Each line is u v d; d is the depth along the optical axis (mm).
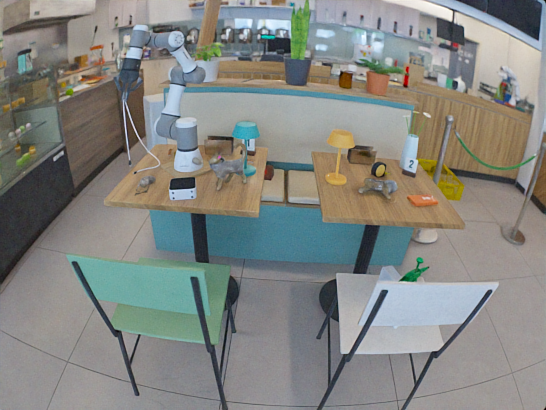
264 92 1873
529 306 1480
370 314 744
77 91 2419
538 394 887
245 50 5661
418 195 1196
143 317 1002
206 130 1993
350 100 1850
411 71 3103
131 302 809
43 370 1111
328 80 2907
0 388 914
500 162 3095
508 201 2814
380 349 912
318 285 1805
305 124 1931
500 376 1094
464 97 2789
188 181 1166
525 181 2963
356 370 1298
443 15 4867
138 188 1196
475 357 1250
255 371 1306
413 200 1158
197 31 5049
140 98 3665
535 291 1589
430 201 1157
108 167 3122
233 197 1157
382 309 738
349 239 1867
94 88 2576
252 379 1268
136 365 1270
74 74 4400
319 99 1852
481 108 2805
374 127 1897
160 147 1577
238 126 1210
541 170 2639
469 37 4867
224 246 1961
